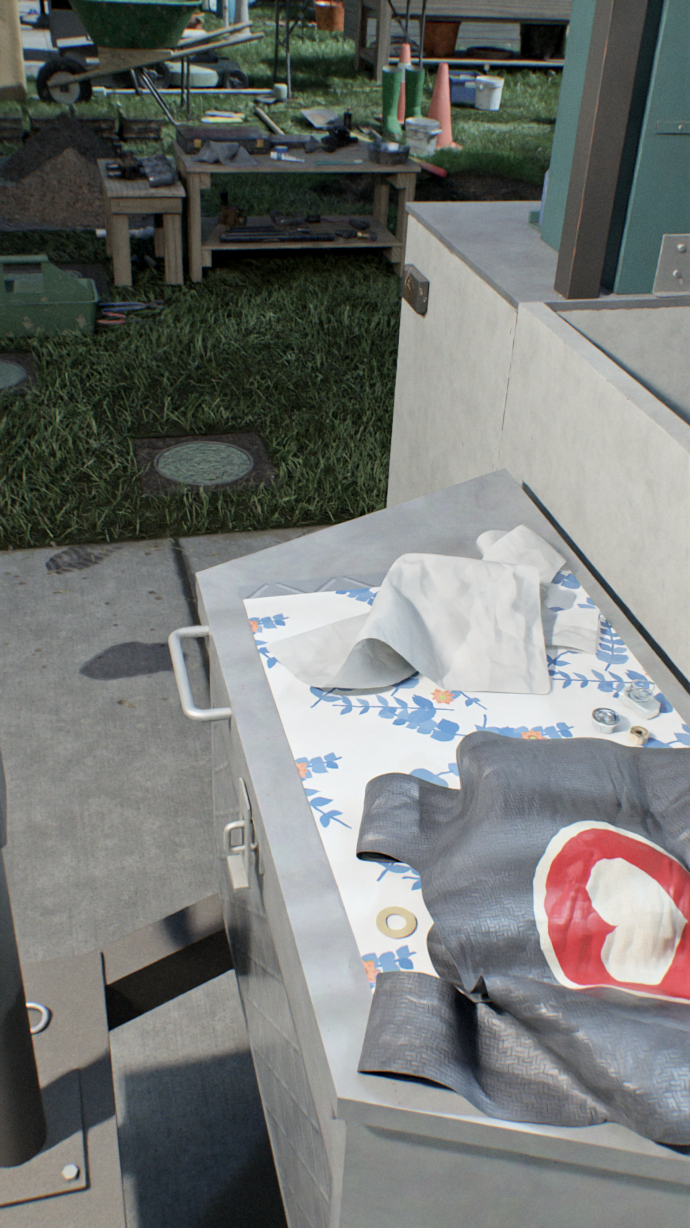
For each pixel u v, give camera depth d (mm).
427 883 711
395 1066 621
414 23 10152
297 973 721
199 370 3679
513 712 922
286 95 7792
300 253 4848
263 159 4366
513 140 7022
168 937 1229
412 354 1707
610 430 1121
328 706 915
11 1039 911
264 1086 1019
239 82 7888
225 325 3945
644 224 1311
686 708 941
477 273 1424
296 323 4061
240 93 7720
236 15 10085
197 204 4281
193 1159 1454
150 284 4258
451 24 8838
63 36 8651
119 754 2097
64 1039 1109
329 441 3285
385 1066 624
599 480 1154
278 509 2897
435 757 870
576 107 1400
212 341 3793
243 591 1053
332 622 1016
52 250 4685
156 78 7730
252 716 901
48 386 3505
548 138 7211
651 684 965
